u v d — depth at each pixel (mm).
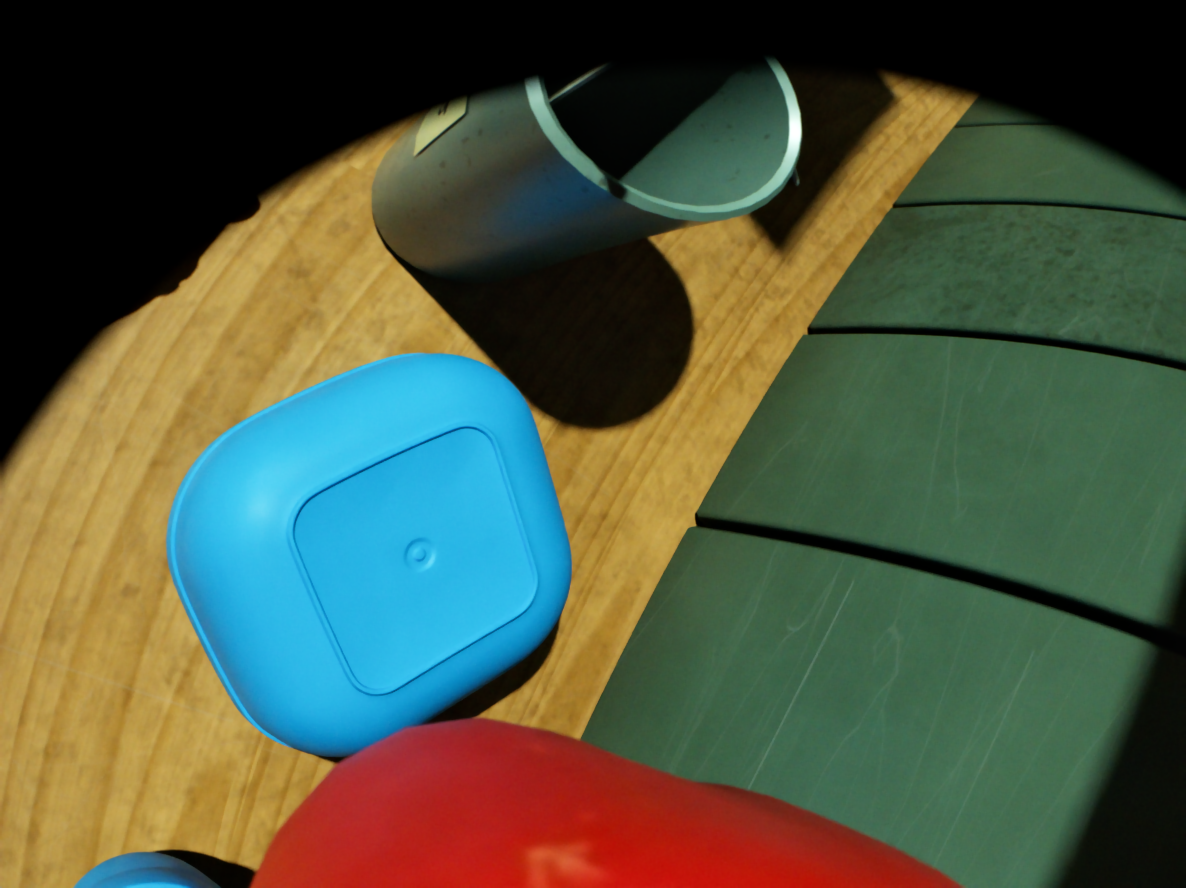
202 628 139
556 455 196
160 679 144
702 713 222
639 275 177
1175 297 144
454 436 134
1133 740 150
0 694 109
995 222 183
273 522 116
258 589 123
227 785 172
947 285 193
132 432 106
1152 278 148
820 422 215
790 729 204
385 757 52
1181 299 142
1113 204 155
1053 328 169
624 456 212
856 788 189
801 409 220
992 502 177
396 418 124
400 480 131
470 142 79
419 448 130
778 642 210
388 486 130
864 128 182
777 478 221
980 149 190
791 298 218
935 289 196
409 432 127
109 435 102
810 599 206
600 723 247
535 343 170
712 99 97
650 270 178
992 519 176
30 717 119
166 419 112
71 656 122
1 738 114
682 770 223
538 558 165
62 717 126
